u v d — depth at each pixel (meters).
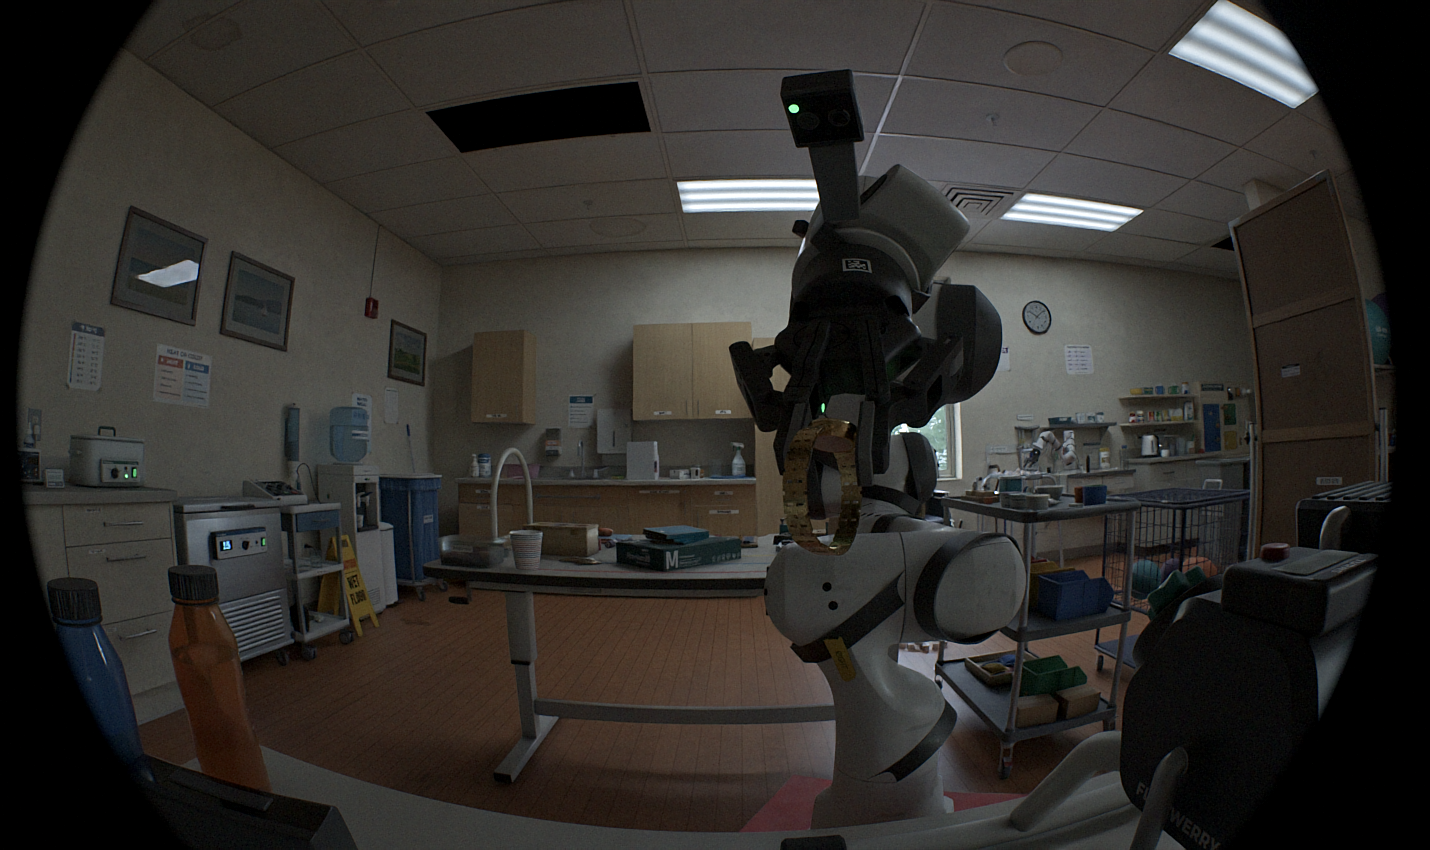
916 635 0.517
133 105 1.548
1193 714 0.159
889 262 0.367
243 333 2.700
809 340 0.330
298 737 1.609
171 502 1.637
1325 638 0.108
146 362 1.944
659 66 2.565
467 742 1.872
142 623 1.362
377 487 3.617
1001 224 4.437
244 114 2.295
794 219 4.585
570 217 4.442
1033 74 2.360
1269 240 1.387
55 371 1.343
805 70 2.587
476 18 2.046
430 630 3.289
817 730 2.071
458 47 2.235
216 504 1.945
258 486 2.524
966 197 3.926
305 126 2.600
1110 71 2.176
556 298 5.288
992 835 0.328
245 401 2.741
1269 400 1.472
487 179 3.663
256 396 2.842
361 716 1.927
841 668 0.520
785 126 3.158
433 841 0.356
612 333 5.236
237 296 2.624
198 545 1.796
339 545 2.865
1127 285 5.051
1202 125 2.379
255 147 2.594
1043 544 4.900
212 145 2.219
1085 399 4.988
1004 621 0.506
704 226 4.739
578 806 1.509
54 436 1.336
